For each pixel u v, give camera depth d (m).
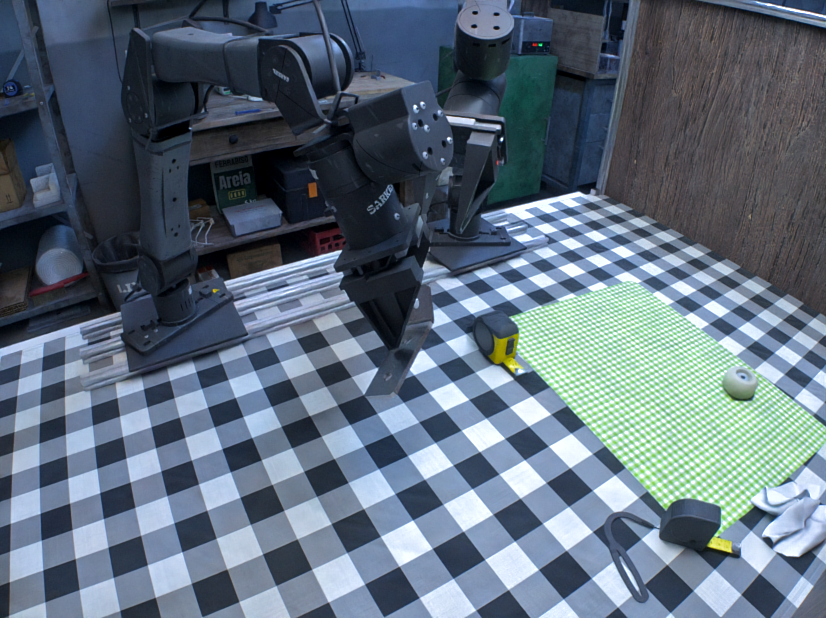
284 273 0.927
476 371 0.754
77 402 0.654
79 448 0.588
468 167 0.506
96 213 2.151
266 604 0.454
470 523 0.545
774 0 3.796
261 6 1.967
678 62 1.034
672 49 1.035
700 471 0.603
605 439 0.649
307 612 0.451
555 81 2.812
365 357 0.771
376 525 0.539
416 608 0.462
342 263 0.446
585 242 1.111
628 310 0.897
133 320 0.777
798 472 0.594
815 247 0.892
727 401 0.708
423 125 0.377
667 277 1.002
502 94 0.562
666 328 0.856
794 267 0.944
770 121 0.898
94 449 0.590
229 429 0.640
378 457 0.617
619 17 3.289
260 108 1.810
